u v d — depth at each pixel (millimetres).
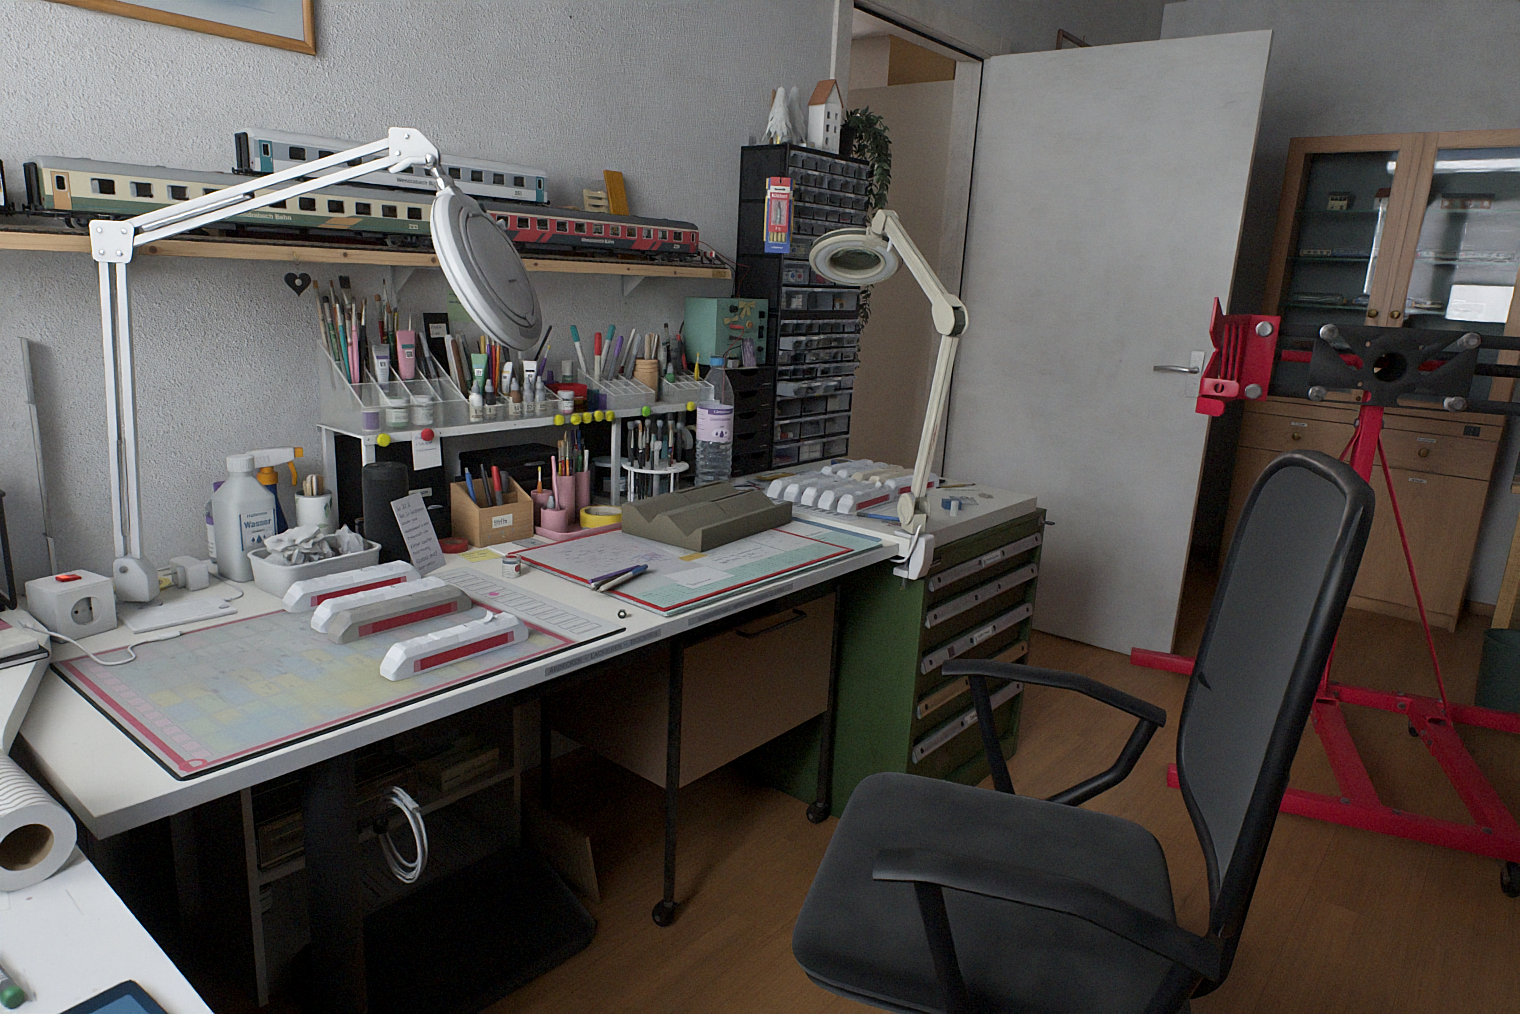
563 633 1396
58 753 1012
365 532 1638
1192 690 1365
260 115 1596
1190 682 1370
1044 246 3346
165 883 1617
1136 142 3110
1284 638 1110
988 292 3498
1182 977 938
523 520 1863
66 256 1429
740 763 2473
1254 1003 1762
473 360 1858
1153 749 2720
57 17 1367
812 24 2612
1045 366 3412
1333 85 4117
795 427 2653
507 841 2003
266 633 1340
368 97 1727
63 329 1443
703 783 2416
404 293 1852
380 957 1624
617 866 2065
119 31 1426
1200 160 3004
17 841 775
